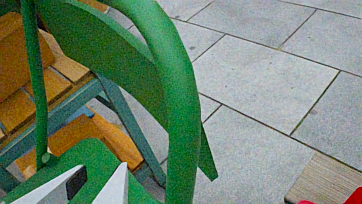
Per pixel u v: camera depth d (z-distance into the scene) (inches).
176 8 74.07
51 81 27.03
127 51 10.62
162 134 46.20
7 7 30.28
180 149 7.71
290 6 63.15
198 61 56.88
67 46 18.13
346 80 45.05
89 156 21.96
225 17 65.81
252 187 36.69
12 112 25.14
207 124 45.51
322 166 11.07
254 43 56.85
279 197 34.95
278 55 52.83
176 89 7.25
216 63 55.22
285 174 36.83
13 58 26.22
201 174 39.69
